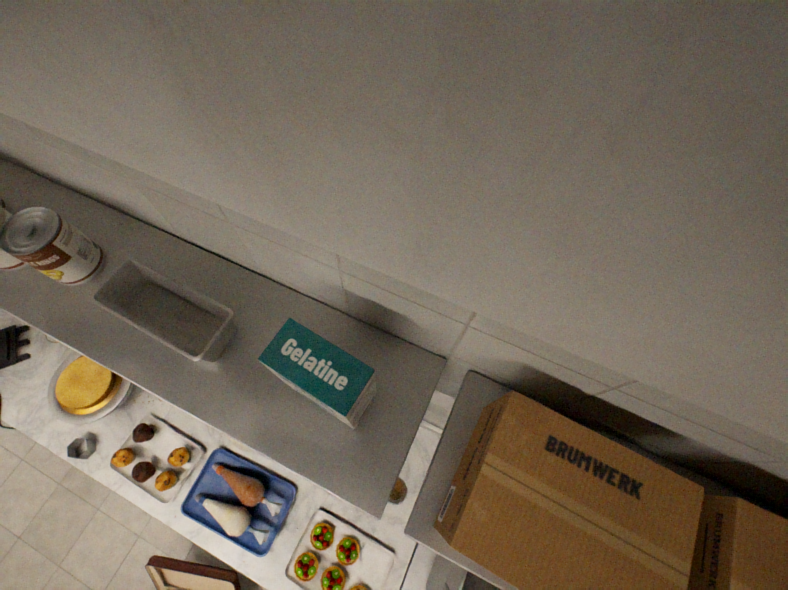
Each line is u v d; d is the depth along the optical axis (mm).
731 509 442
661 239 259
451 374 753
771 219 214
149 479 1394
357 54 243
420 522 572
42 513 2145
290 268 648
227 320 632
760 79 165
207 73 323
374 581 1259
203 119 384
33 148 725
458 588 908
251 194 478
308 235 505
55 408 1392
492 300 432
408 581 1260
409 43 222
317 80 276
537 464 458
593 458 460
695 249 254
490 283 404
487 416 570
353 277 558
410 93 250
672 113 192
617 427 593
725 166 202
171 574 1807
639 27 169
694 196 223
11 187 851
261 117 340
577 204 266
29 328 1648
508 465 457
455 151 274
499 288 404
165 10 284
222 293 735
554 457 461
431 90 241
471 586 891
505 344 518
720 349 328
